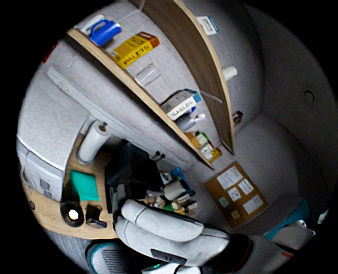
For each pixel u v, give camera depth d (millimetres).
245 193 870
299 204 229
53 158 95
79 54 138
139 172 332
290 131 809
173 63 421
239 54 452
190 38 217
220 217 874
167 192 774
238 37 323
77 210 133
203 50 244
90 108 355
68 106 189
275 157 850
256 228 447
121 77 206
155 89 501
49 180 72
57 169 97
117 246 433
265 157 927
